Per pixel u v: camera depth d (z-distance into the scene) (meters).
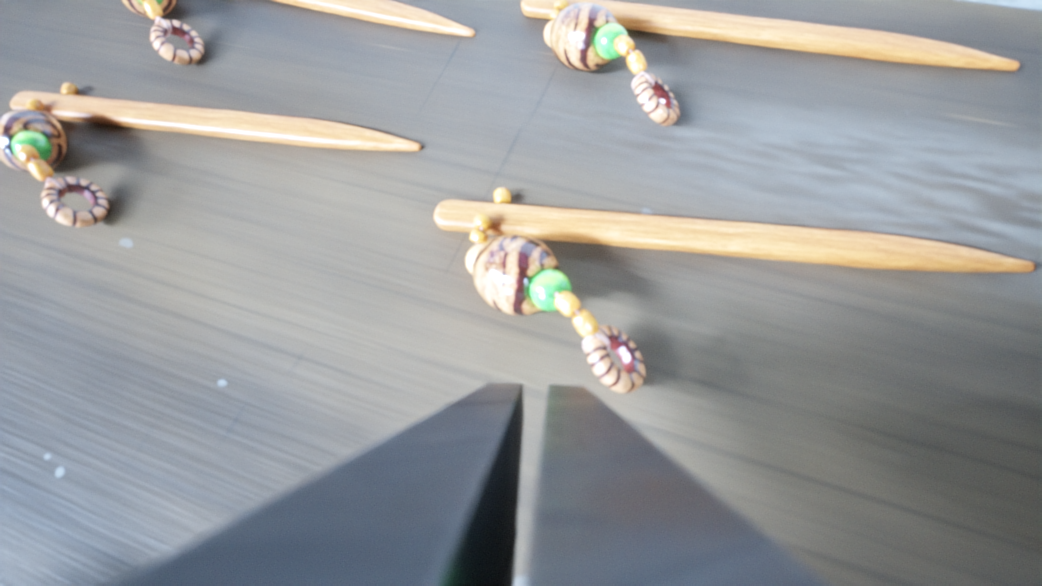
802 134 0.187
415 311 0.173
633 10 0.213
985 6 0.203
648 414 0.152
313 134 0.203
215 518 0.152
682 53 0.208
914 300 0.158
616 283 0.170
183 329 0.178
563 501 0.050
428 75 0.216
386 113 0.210
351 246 0.186
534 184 0.189
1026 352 0.149
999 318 0.154
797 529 0.136
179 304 0.183
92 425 0.167
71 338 0.181
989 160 0.175
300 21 0.238
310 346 0.171
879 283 0.162
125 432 0.165
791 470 0.142
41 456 0.165
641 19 0.211
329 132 0.202
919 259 0.159
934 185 0.174
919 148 0.180
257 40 0.236
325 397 0.164
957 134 0.181
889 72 0.194
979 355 0.150
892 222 0.170
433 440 0.071
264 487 0.154
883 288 0.161
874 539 0.134
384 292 0.177
